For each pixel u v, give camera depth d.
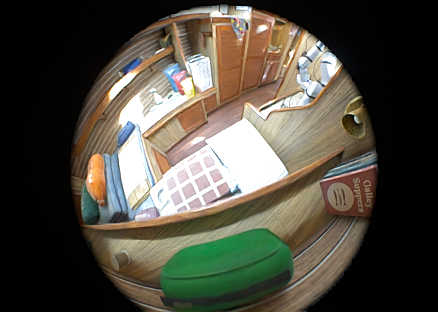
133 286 0.104
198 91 1.028
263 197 0.207
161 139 1.175
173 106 1.020
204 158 0.534
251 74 1.395
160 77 0.877
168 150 1.442
